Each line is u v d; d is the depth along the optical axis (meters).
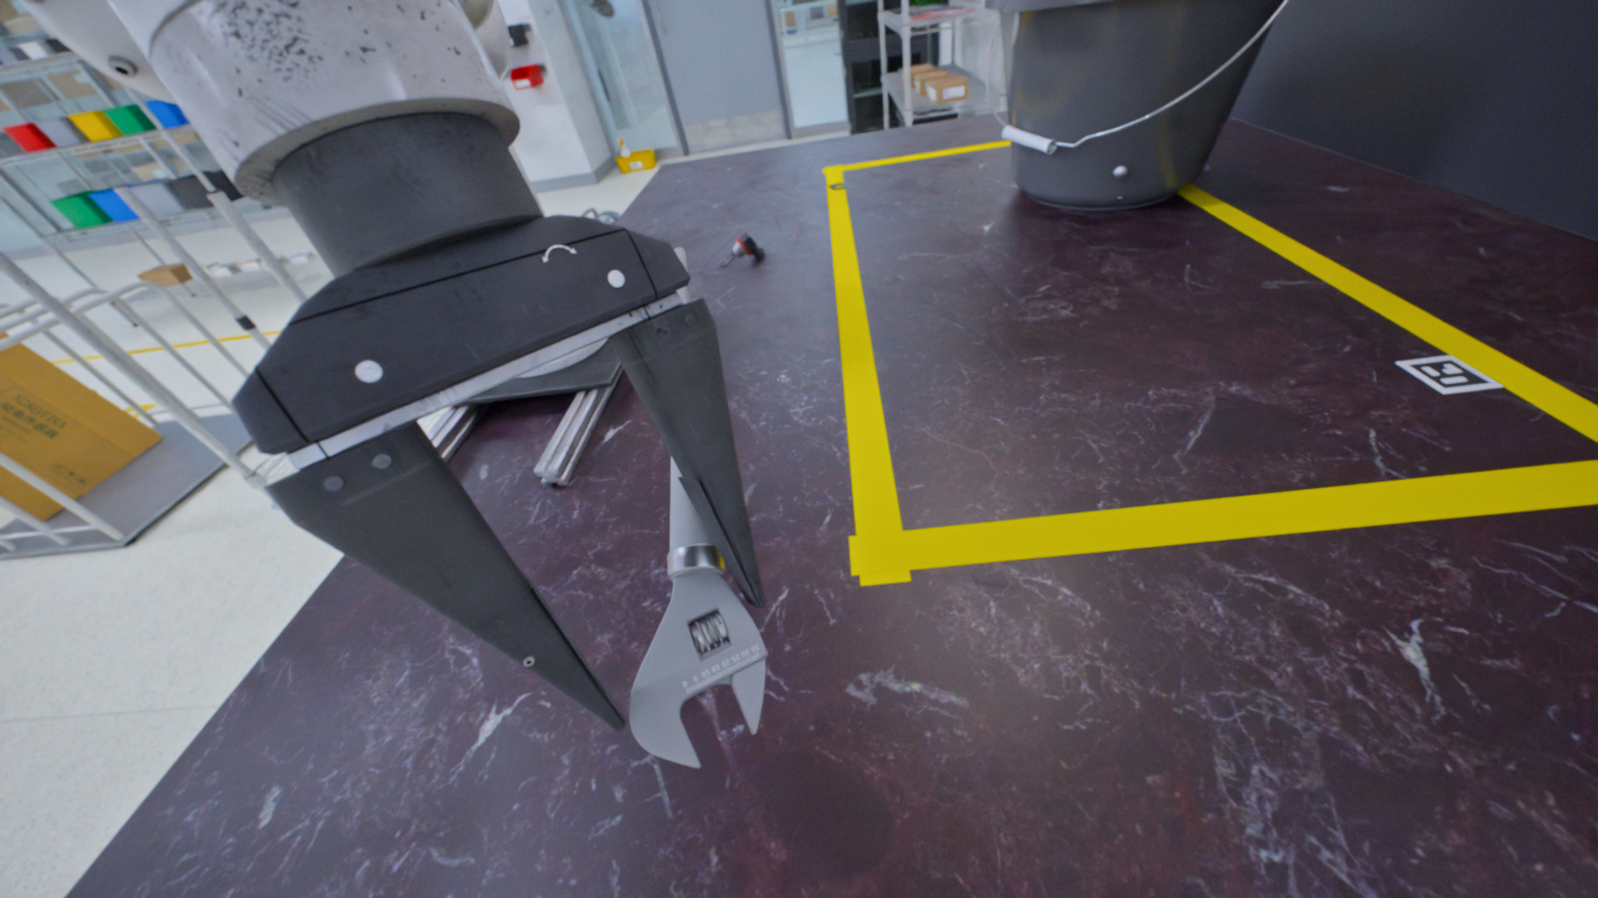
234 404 0.133
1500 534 0.300
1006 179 0.864
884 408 0.461
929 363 0.503
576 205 4.124
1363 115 0.712
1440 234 0.552
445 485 0.163
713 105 4.654
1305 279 0.523
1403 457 0.348
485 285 0.160
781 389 0.504
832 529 0.368
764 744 0.270
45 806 1.103
